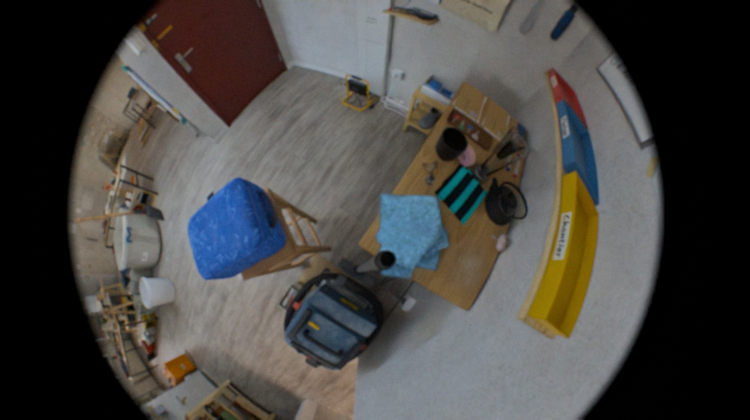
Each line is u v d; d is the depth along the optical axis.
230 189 0.407
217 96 1.092
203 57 0.657
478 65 0.723
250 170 1.391
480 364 0.265
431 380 0.356
